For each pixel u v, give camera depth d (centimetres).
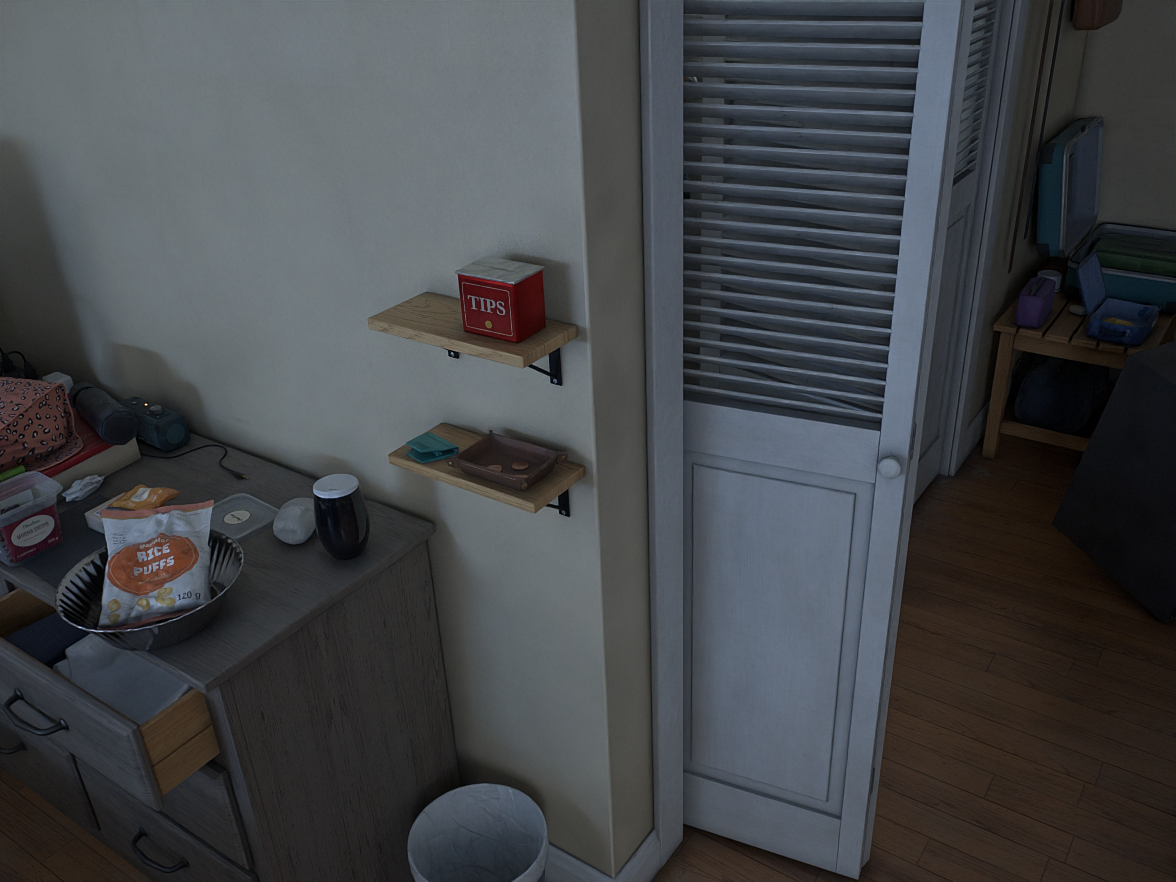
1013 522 324.3
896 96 142.1
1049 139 354.1
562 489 156.6
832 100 147.2
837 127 156.2
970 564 306.1
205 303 201.5
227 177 181.5
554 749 196.7
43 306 239.6
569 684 185.7
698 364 304.9
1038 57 316.2
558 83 134.5
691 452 182.8
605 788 192.4
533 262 149.6
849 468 170.1
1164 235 371.0
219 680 152.2
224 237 189.2
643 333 161.8
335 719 178.5
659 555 180.6
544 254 147.7
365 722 185.4
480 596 190.0
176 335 212.2
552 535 171.7
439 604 198.5
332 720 177.9
